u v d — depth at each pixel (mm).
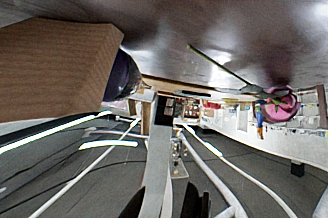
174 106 1871
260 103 649
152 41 117
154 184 1380
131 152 3688
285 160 4475
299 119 3212
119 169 2741
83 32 80
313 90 3089
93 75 71
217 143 7255
